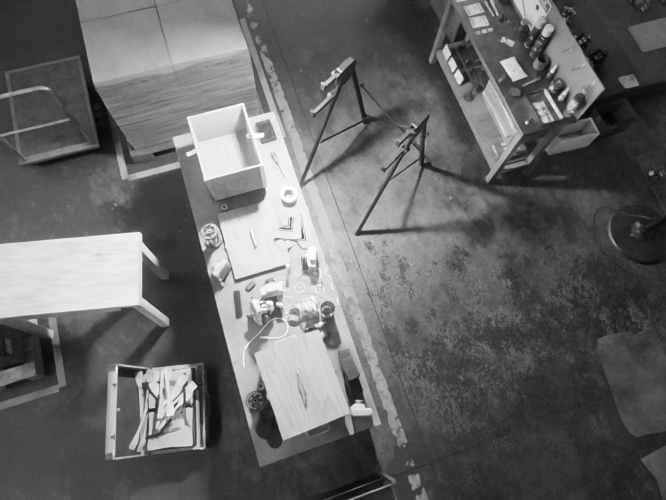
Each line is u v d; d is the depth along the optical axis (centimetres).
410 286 379.0
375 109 430.4
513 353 365.2
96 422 338.9
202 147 336.7
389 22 462.4
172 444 320.7
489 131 403.7
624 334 372.7
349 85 437.6
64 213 387.9
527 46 356.8
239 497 327.1
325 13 463.0
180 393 331.3
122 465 330.7
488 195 407.1
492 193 407.9
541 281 384.4
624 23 452.6
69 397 343.5
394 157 319.7
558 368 362.8
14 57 433.7
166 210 392.0
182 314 365.3
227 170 331.7
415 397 352.2
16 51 435.8
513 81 347.5
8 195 391.0
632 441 348.1
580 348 368.3
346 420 288.3
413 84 440.5
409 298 375.9
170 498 325.3
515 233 396.9
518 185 411.2
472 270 385.2
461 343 366.1
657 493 337.7
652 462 343.7
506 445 344.0
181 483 328.5
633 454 345.3
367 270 381.9
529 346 367.3
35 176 397.3
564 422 350.5
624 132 432.2
